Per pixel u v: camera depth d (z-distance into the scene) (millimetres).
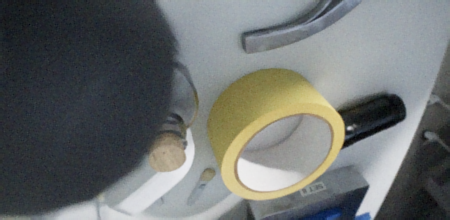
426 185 2603
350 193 364
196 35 198
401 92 292
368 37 238
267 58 224
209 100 232
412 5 230
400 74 275
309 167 247
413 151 2148
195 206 307
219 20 196
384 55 254
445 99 1877
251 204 309
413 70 278
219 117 221
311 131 255
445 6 240
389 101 266
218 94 231
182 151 117
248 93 211
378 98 279
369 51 247
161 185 174
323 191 313
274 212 295
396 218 2924
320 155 241
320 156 241
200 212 316
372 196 413
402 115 265
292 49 225
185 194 291
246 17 200
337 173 332
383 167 372
